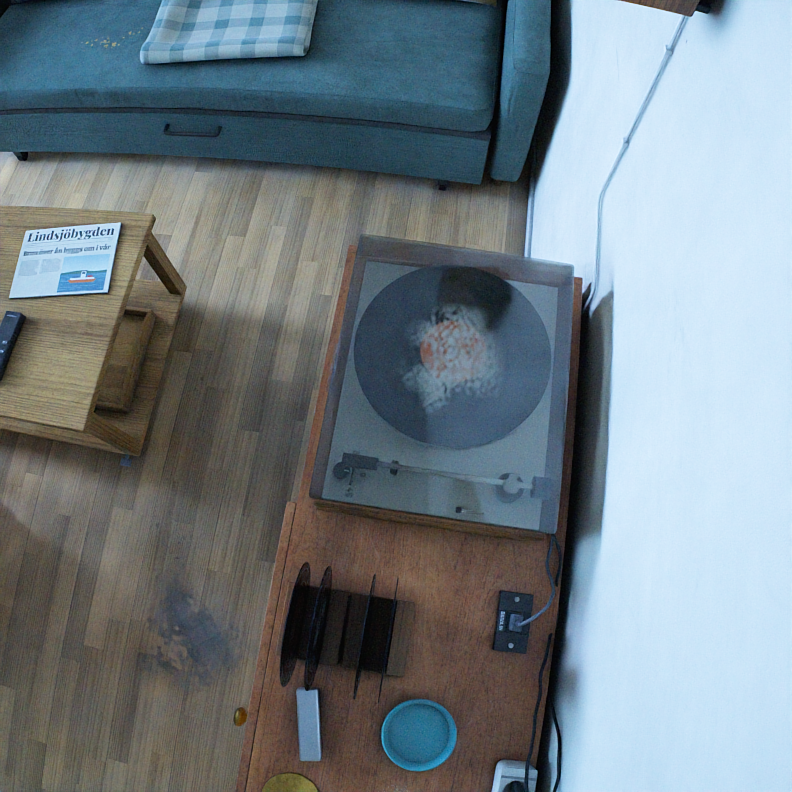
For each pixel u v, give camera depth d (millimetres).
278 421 1770
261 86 1644
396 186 2011
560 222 1430
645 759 524
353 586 919
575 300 1058
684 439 593
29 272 1428
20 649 1573
